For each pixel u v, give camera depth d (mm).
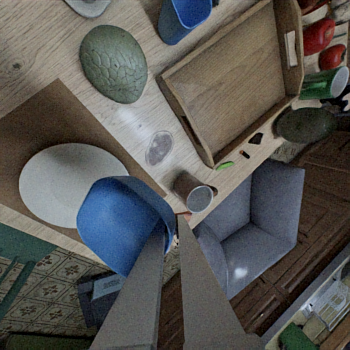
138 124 333
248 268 956
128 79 223
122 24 264
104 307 1173
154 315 66
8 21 214
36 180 281
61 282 1209
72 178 310
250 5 339
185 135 388
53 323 1319
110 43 199
